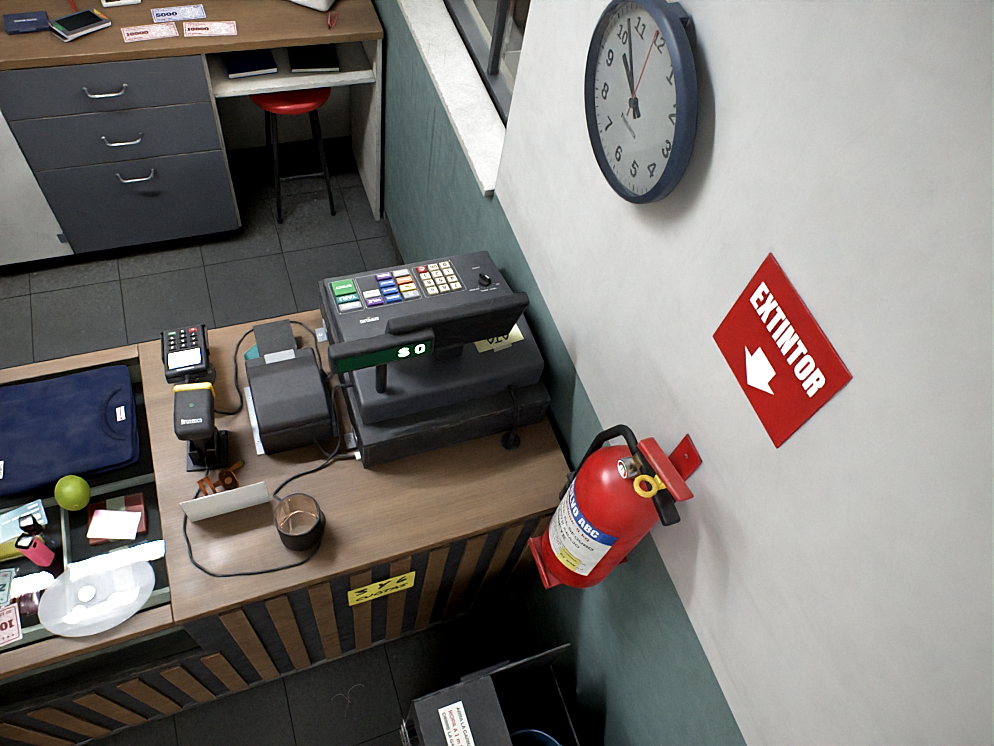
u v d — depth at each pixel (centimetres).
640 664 154.1
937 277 68.4
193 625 143.0
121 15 221.0
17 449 144.0
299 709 211.5
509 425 163.0
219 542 142.8
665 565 133.4
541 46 136.1
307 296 286.7
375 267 299.3
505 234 175.8
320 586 147.6
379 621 193.7
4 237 252.3
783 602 101.9
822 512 90.3
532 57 140.8
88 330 264.2
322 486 152.0
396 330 130.1
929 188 67.2
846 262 78.3
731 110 90.4
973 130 62.2
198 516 142.8
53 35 212.0
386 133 274.3
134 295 274.8
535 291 165.3
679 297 110.2
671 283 111.5
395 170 273.2
